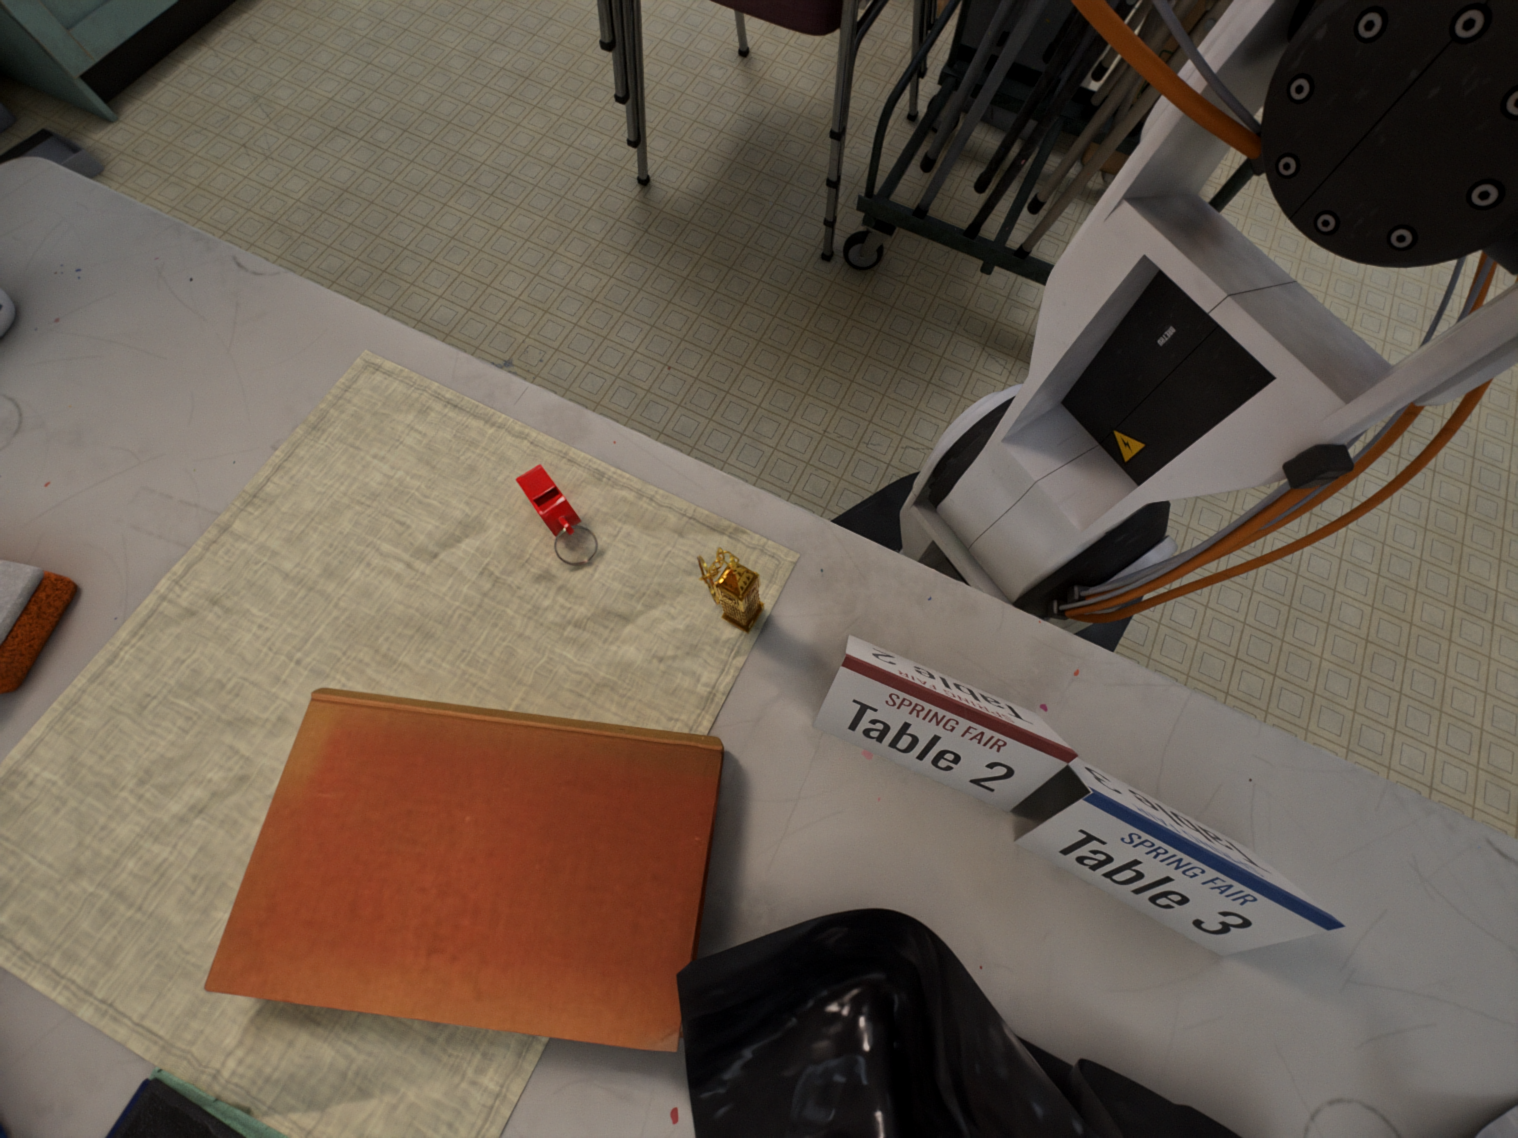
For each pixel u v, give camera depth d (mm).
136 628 368
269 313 444
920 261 1432
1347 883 350
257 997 291
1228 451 307
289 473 404
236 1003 311
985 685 378
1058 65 952
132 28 1418
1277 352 274
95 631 368
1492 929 345
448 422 421
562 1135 300
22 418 410
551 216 1432
